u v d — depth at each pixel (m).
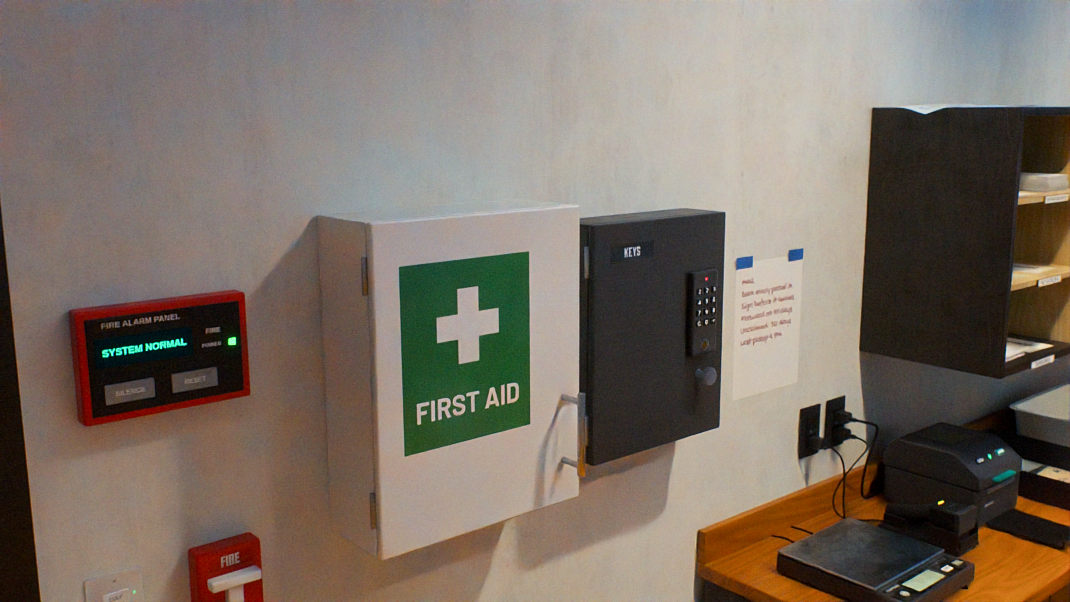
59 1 1.150
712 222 1.775
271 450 1.397
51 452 1.211
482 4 1.522
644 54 1.753
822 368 2.233
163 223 1.260
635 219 1.677
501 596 1.710
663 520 1.955
